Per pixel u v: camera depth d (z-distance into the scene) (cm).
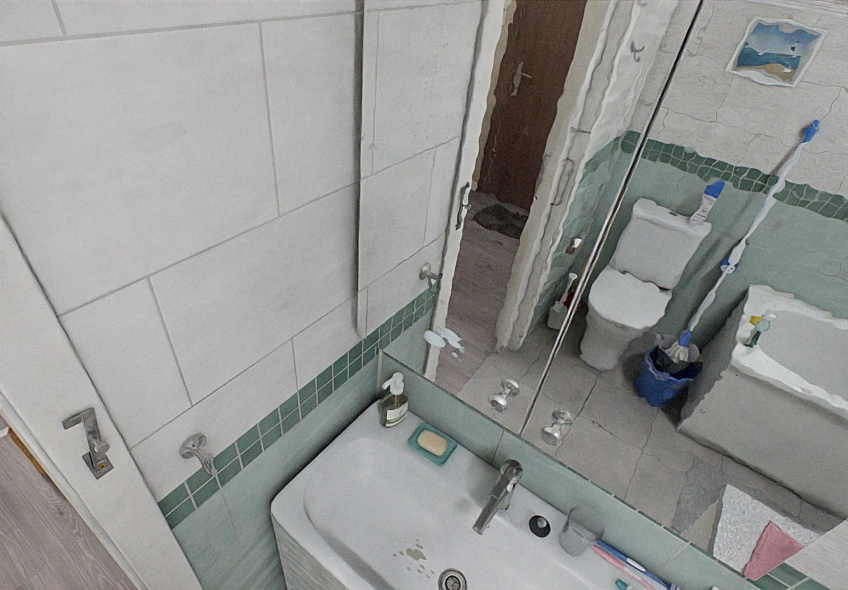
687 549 89.2
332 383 104.5
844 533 69.2
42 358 47.9
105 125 44.2
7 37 36.0
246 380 78.9
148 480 70.3
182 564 85.5
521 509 104.9
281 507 99.5
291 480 104.8
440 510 113.8
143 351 59.2
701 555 87.8
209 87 50.8
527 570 104.0
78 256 47.5
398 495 118.0
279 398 89.6
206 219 58.1
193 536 86.7
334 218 78.8
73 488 58.6
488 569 107.2
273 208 66.4
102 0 39.8
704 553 87.1
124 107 44.9
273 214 67.0
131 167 47.9
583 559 98.0
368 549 107.8
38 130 40.2
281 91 58.7
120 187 47.9
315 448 112.2
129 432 63.2
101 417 56.9
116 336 55.1
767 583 82.0
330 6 59.0
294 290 78.6
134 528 70.6
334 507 112.3
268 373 83.1
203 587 98.1
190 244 57.8
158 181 50.9
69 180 43.8
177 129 50.0
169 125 49.1
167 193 52.3
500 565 107.3
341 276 88.3
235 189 59.6
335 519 111.0
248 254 66.5
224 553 99.0
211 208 58.0
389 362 117.8
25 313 44.6
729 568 85.4
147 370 61.0
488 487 108.2
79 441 55.9
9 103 37.8
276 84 57.6
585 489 97.9
